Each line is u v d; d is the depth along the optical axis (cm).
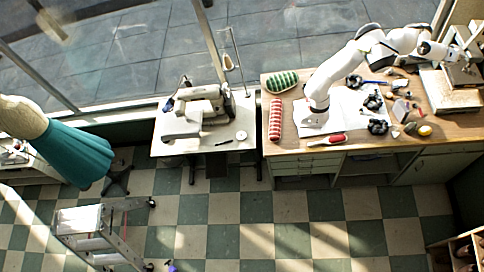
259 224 240.8
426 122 155.0
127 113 245.2
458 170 187.4
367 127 161.7
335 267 213.6
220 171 258.1
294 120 172.0
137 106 244.1
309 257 220.9
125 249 212.7
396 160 199.0
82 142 213.5
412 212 217.4
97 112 253.2
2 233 296.6
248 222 243.6
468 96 147.8
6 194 320.4
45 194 305.8
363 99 170.2
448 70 141.7
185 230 252.7
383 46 106.5
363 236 218.6
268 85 181.4
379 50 106.8
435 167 183.1
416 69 170.2
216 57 189.5
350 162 206.1
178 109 180.7
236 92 211.4
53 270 263.1
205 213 255.6
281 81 179.1
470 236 152.3
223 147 193.2
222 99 186.5
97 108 250.5
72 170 218.5
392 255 207.6
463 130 147.8
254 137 191.3
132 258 220.1
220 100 184.2
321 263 217.1
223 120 197.6
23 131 172.3
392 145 153.9
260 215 243.9
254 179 259.5
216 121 198.7
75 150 208.8
